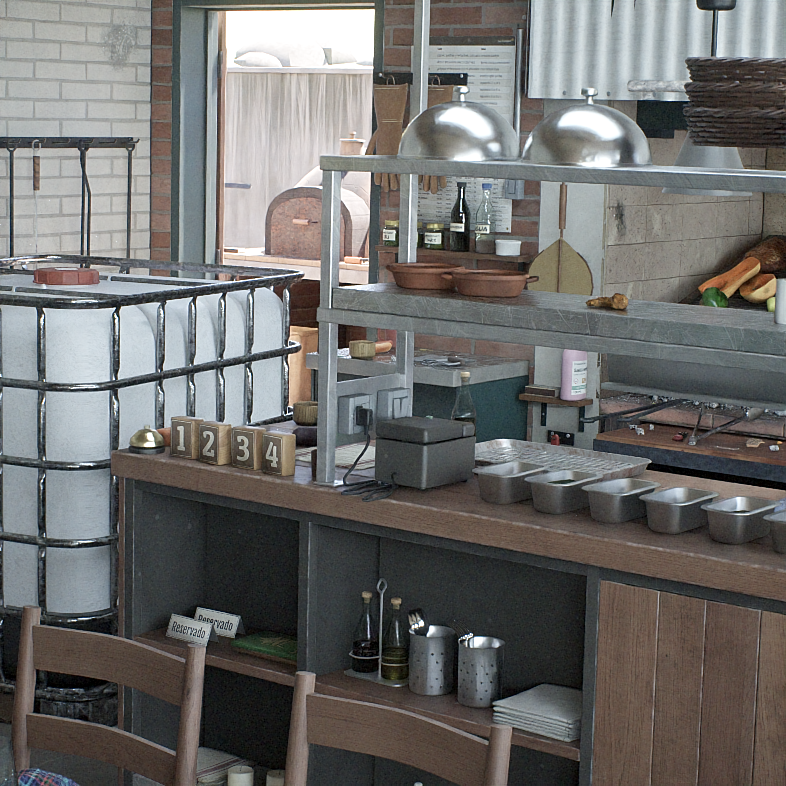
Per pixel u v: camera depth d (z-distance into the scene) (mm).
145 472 4520
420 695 4225
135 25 7262
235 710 4809
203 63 7346
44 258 6596
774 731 3624
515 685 4284
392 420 4253
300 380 11000
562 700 4072
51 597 5328
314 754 4390
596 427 6304
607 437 5951
